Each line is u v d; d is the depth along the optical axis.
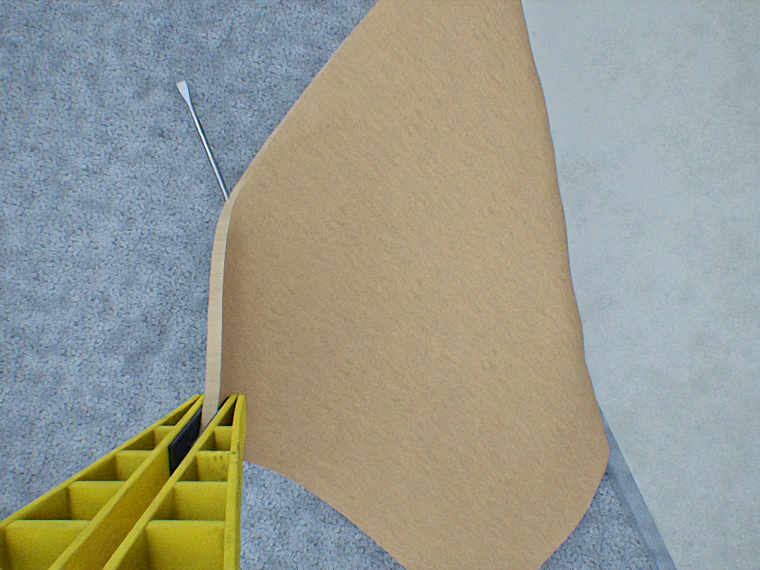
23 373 0.271
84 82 0.285
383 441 0.242
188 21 0.290
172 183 0.281
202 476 0.128
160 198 0.280
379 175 0.207
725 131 0.293
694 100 0.295
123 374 0.272
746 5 0.301
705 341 0.283
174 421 0.150
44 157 0.281
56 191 0.280
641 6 0.299
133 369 0.272
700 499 0.275
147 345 0.273
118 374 0.272
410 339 0.230
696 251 0.287
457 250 0.223
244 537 0.265
